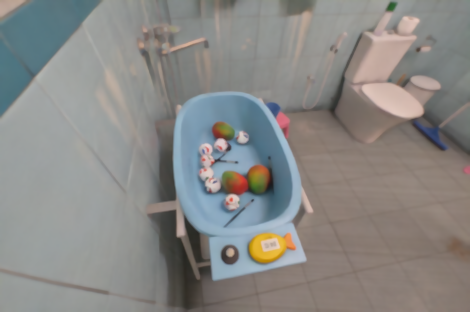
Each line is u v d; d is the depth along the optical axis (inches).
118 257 15.87
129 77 23.72
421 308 43.01
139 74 28.10
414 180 64.42
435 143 74.82
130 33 26.18
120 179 18.00
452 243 52.05
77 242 11.40
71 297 10.45
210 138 40.30
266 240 20.03
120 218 17.05
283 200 27.56
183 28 53.31
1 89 8.06
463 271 47.85
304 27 58.89
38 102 9.86
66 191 11.02
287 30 58.66
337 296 43.87
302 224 54.00
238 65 64.25
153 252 24.67
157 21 49.64
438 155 71.79
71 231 11.03
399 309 42.79
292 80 72.33
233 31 56.20
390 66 66.83
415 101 61.64
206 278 45.24
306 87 75.98
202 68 62.82
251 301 42.78
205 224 21.66
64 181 10.96
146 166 26.32
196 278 43.19
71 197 11.35
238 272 18.89
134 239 19.44
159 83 42.48
